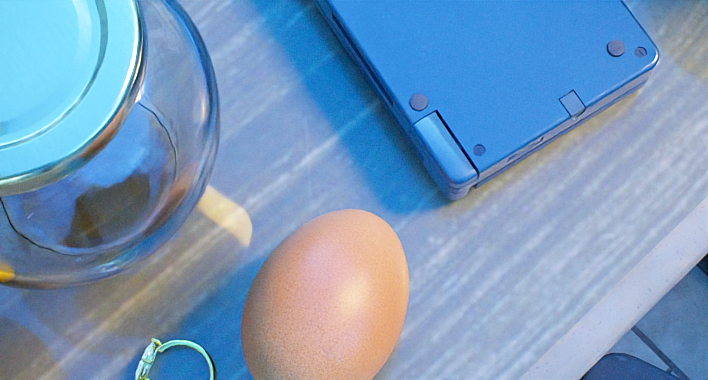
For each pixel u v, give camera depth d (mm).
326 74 365
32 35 254
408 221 352
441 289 346
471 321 344
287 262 310
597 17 346
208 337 343
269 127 360
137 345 343
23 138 248
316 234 314
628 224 351
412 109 339
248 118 361
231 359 341
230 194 355
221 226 352
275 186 355
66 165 249
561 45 344
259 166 357
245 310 314
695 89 362
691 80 363
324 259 307
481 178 341
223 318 345
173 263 349
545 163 356
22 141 248
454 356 341
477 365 340
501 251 349
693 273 1265
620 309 345
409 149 358
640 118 360
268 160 358
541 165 356
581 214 352
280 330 302
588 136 359
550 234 350
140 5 259
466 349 341
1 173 246
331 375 303
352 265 307
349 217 321
